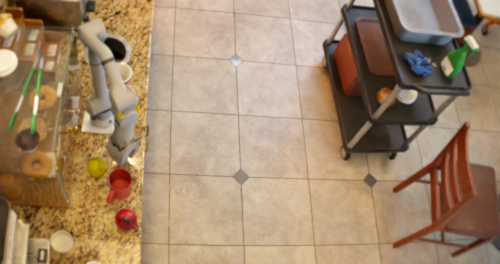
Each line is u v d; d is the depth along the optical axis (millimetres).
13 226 1247
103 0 2106
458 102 3471
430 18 2546
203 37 3261
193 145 2889
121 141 1617
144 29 2076
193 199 2738
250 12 3443
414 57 2322
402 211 2963
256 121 3047
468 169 2159
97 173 1695
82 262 1590
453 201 2288
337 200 2911
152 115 2924
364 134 2974
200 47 3218
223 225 2704
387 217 2924
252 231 2721
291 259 2689
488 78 3665
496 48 3858
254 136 2997
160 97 2990
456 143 2399
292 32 3435
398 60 2353
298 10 3545
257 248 2681
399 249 2841
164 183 2746
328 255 2741
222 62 3198
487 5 2925
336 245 2778
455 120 3386
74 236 1624
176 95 3018
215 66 3173
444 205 2389
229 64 3201
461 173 2207
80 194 1697
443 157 2512
